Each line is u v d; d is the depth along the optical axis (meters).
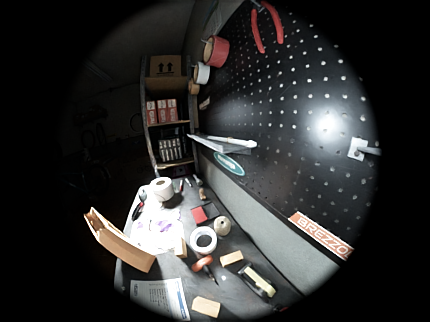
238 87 0.204
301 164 0.113
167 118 0.725
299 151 0.114
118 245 0.107
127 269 0.108
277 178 0.162
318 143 0.084
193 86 0.400
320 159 0.084
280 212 0.157
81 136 1.052
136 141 2.202
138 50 0.678
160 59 0.489
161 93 0.830
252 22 0.068
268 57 0.103
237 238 0.301
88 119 1.023
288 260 0.127
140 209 0.417
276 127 0.145
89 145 1.338
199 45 0.372
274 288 0.079
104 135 1.545
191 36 0.467
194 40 0.426
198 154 0.869
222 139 0.234
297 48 0.054
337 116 0.051
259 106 0.167
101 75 0.648
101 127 1.426
